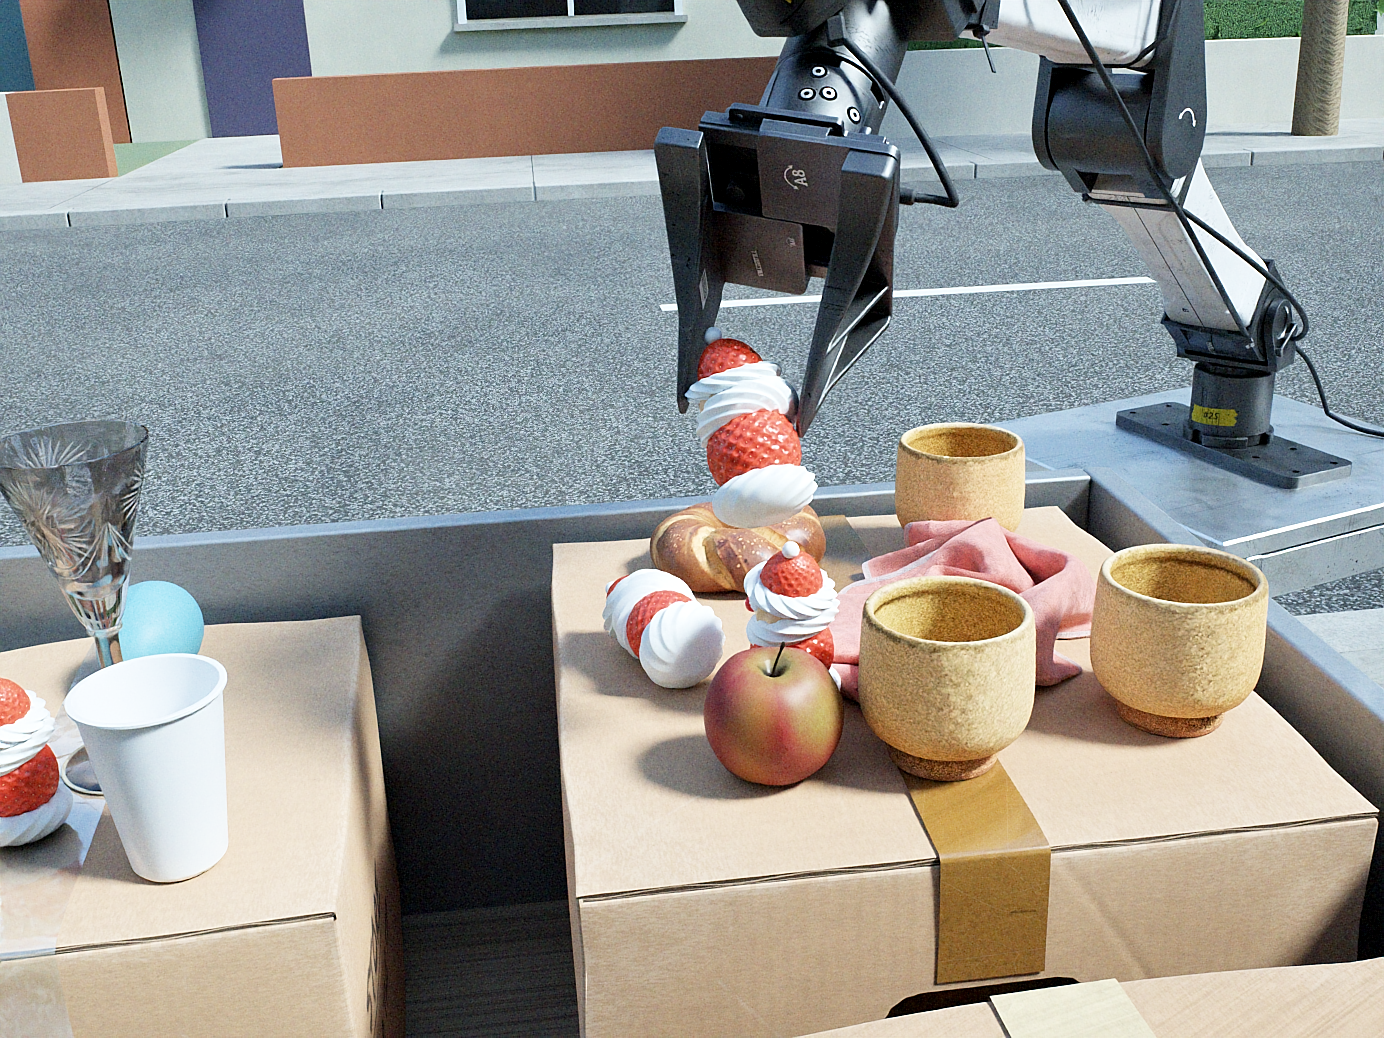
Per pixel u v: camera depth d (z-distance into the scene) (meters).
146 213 8.091
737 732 0.602
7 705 0.643
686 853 0.582
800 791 0.621
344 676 0.833
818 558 0.842
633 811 0.612
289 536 0.915
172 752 0.607
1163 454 1.117
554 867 1.030
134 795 0.612
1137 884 0.588
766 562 0.667
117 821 0.626
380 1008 0.734
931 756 0.606
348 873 0.664
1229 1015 0.478
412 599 0.941
